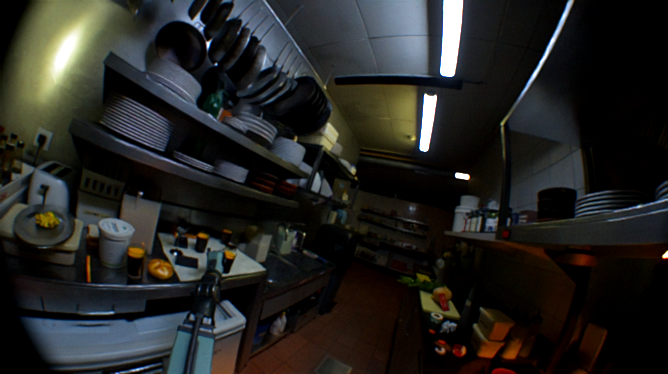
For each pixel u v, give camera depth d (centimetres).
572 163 41.6
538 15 39.4
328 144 152.8
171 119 72.5
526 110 39.8
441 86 127.5
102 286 18.0
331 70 156.9
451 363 33.8
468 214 116.4
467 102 138.3
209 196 102.8
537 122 40.6
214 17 53.0
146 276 34.3
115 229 29.8
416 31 95.8
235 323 53.8
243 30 64.5
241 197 127.8
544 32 44.7
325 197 161.1
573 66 16.9
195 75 77.9
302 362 94.1
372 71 151.2
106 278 21.0
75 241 16.0
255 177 99.7
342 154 277.6
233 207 122.0
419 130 220.8
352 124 269.9
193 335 21.4
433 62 115.4
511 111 45.1
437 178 376.4
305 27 119.8
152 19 44.0
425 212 483.2
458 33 78.2
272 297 92.6
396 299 266.0
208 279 42.7
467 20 70.8
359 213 541.6
